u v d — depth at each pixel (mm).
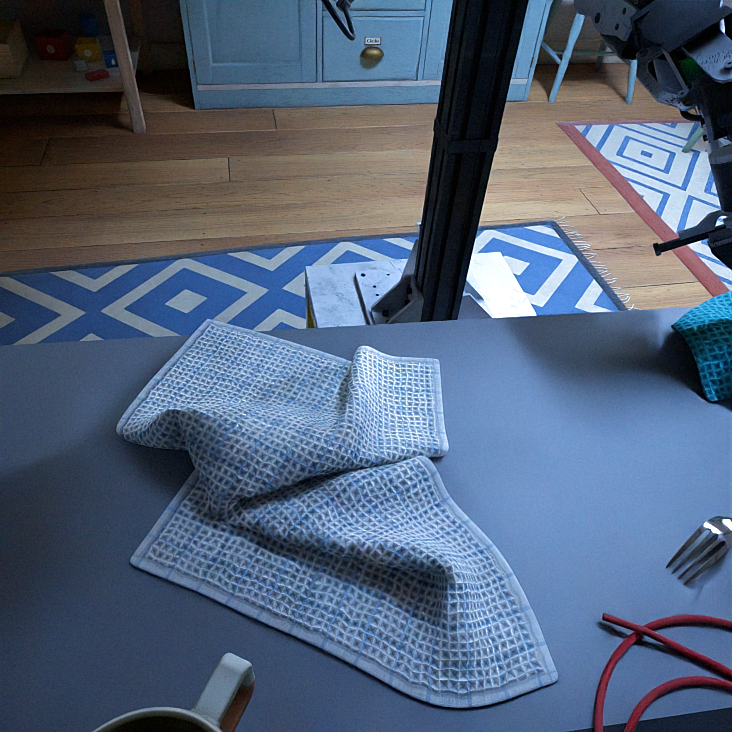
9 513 448
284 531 431
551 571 440
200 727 303
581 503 481
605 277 1874
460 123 694
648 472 506
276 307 1684
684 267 1935
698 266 1932
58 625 395
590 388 569
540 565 443
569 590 430
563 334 620
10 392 528
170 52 2758
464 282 875
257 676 380
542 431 530
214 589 414
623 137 2561
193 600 411
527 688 381
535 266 1885
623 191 2244
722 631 416
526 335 616
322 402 535
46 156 2200
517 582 430
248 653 389
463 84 661
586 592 430
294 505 443
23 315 1605
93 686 371
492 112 700
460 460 504
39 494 460
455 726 367
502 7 611
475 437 521
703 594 434
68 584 414
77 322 1599
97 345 573
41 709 361
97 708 363
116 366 556
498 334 615
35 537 436
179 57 2780
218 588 415
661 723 374
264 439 450
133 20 2582
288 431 457
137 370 554
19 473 472
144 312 1640
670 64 530
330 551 424
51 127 2356
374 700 374
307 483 465
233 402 524
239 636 396
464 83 661
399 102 2674
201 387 540
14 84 2220
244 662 333
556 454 513
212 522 449
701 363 570
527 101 2783
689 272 1917
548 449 517
